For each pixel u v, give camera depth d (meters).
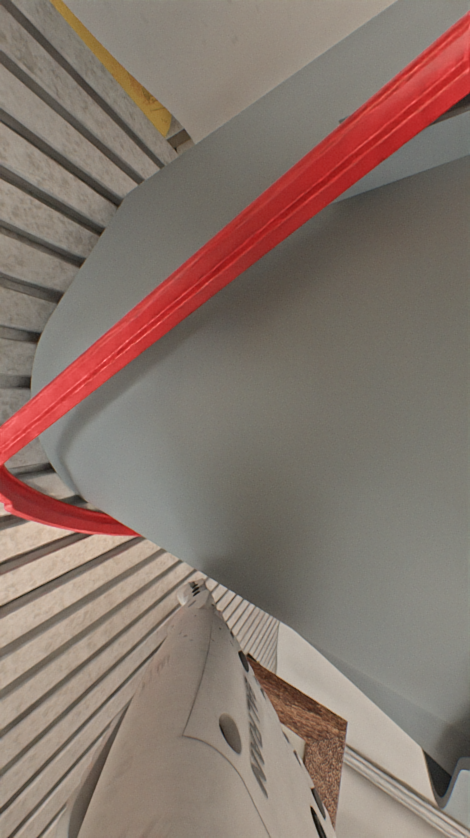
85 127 0.197
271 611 0.110
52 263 0.186
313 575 0.078
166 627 0.333
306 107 0.120
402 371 0.058
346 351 0.065
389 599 0.065
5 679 0.186
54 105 0.182
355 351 0.064
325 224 0.079
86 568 0.234
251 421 0.079
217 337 0.089
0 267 0.162
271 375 0.076
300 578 0.081
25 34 0.161
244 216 0.064
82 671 0.238
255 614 0.601
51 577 0.206
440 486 0.054
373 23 0.123
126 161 0.225
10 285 0.176
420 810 0.585
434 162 0.066
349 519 0.066
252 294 0.085
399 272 0.061
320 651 0.119
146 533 0.152
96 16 0.183
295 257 0.080
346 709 0.700
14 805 0.199
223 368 0.086
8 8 0.158
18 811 0.201
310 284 0.074
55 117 0.178
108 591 0.253
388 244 0.065
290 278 0.078
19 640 0.197
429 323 0.056
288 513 0.076
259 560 0.090
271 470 0.077
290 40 0.203
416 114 0.054
